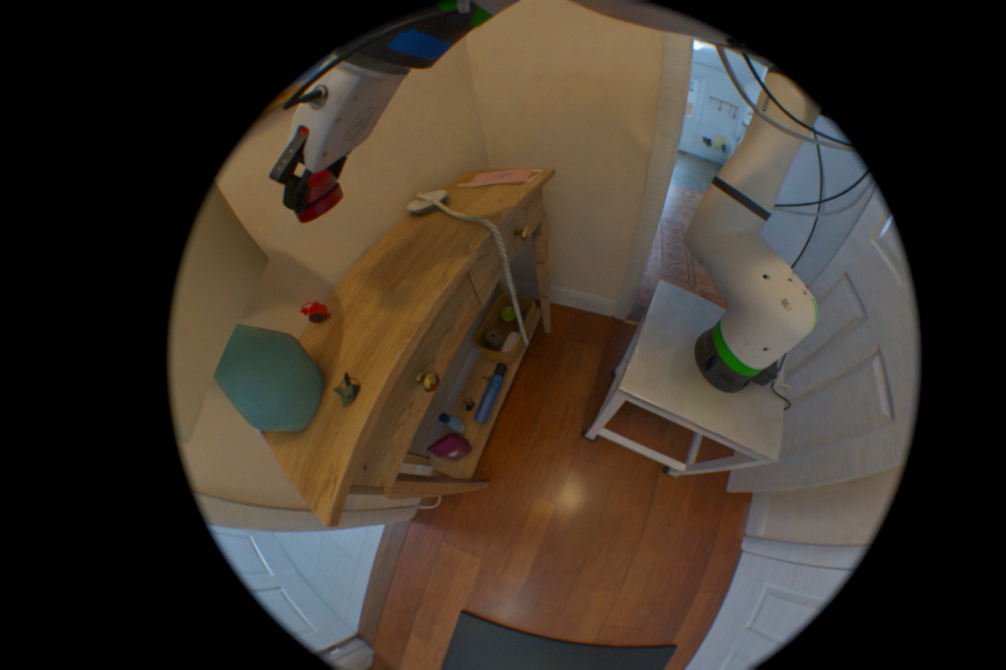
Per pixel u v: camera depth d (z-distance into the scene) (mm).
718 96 1937
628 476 874
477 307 461
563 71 336
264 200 145
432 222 423
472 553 747
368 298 325
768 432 345
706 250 331
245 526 133
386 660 342
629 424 979
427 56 55
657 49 192
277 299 246
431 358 364
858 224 220
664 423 966
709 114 2446
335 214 303
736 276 281
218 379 94
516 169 541
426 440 869
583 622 568
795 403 561
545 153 617
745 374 341
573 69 324
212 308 57
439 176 523
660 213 708
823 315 470
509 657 458
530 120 513
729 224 277
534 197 537
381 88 72
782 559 373
